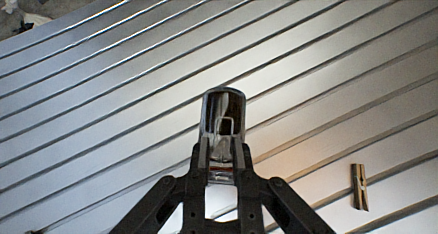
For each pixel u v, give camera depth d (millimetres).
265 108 351
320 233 92
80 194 353
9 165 386
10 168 384
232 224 98
